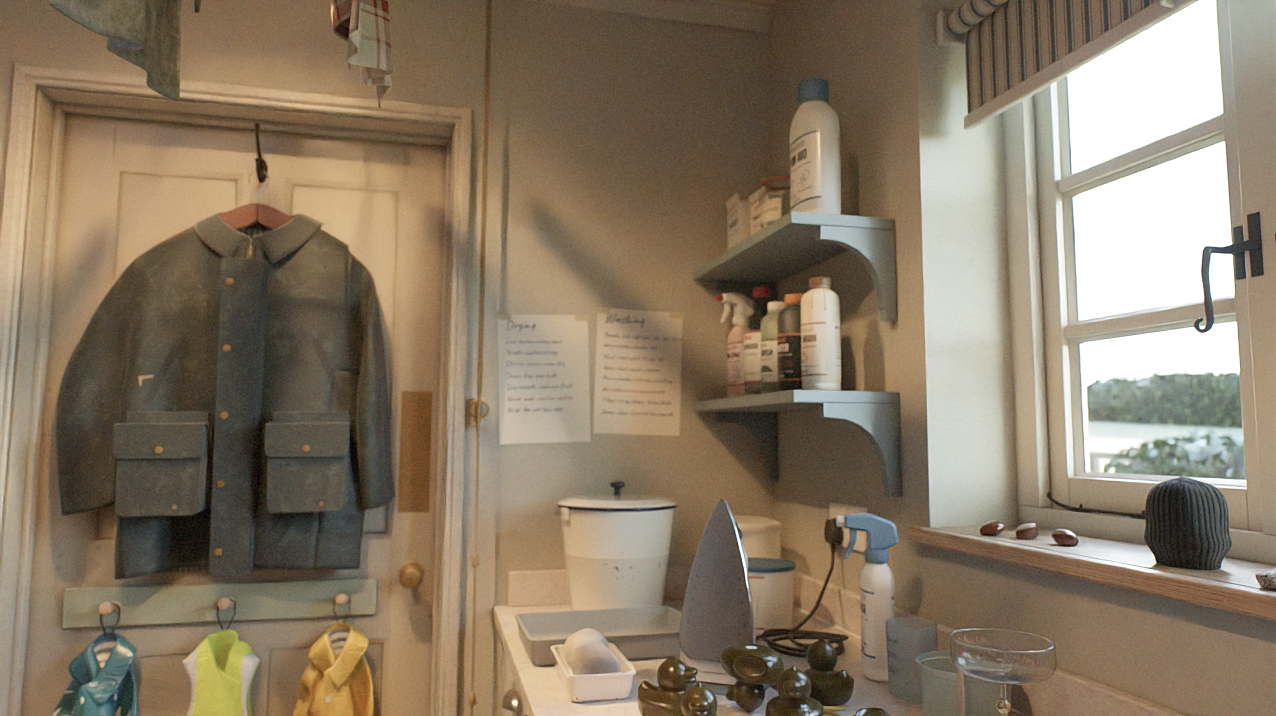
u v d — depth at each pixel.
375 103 1.874
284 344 1.812
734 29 2.134
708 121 2.092
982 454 1.442
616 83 2.041
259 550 1.748
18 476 1.684
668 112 2.068
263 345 1.794
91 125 1.837
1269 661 0.836
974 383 1.452
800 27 1.973
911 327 1.478
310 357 1.817
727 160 2.095
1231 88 1.106
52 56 1.740
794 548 1.922
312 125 1.920
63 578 1.743
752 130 2.120
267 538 1.748
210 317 1.804
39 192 1.737
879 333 1.584
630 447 1.965
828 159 1.555
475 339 1.900
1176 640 0.940
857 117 1.692
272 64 1.847
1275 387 1.011
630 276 2.004
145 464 1.648
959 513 1.421
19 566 1.698
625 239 2.010
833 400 1.472
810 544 1.842
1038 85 1.282
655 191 2.040
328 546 1.775
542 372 1.929
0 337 1.652
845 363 1.711
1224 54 1.117
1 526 1.633
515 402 1.907
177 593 1.779
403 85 1.913
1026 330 1.438
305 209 1.943
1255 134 1.045
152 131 1.866
